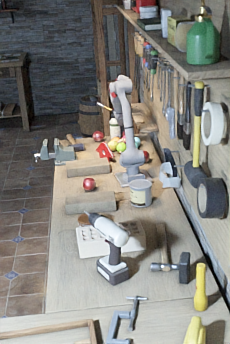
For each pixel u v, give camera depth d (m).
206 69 1.110
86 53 6.240
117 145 2.730
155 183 2.361
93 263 1.778
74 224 2.047
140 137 2.966
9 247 3.549
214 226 1.501
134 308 1.519
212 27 1.094
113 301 1.575
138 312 1.520
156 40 1.520
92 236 1.830
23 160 5.087
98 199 2.135
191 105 1.662
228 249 1.367
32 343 1.414
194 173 1.445
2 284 3.146
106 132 3.430
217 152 1.387
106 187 2.355
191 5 1.532
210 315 1.486
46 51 6.188
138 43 2.545
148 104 2.738
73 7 6.002
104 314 1.521
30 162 5.023
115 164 2.607
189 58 1.168
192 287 1.615
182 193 2.169
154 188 2.312
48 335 1.440
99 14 3.110
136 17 2.105
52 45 6.165
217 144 1.264
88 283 1.671
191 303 1.543
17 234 3.712
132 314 1.489
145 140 2.913
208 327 1.440
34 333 1.443
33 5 5.955
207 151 1.501
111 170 2.538
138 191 2.115
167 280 1.658
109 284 1.658
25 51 6.165
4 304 2.960
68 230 2.005
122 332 1.443
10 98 6.387
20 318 1.529
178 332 1.429
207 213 1.318
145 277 1.681
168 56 1.295
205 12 1.134
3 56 5.959
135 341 1.407
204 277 1.467
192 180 1.447
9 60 5.688
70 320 1.506
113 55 6.134
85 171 2.485
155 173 2.468
